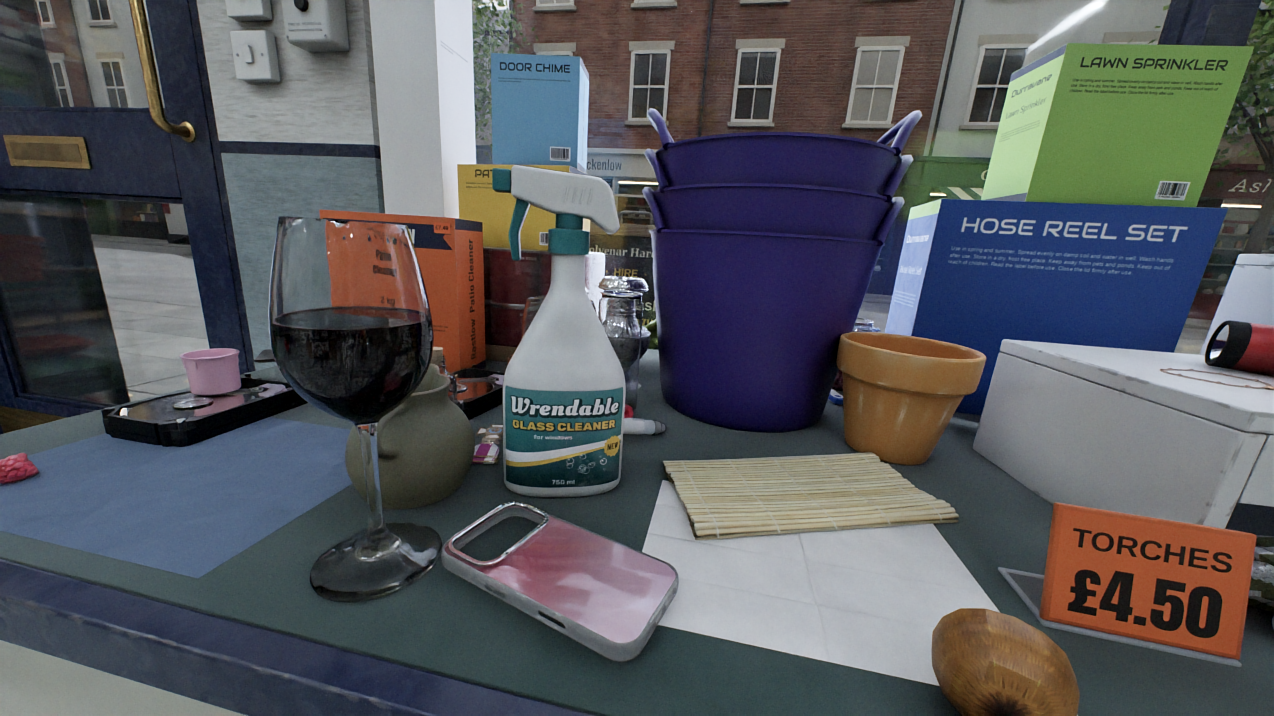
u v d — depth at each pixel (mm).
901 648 256
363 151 903
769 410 540
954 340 659
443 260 624
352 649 234
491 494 383
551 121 743
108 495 348
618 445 389
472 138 906
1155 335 598
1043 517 404
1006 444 489
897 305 750
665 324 587
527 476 374
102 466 387
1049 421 435
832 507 380
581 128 765
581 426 367
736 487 408
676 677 230
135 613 246
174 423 427
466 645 240
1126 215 577
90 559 283
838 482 431
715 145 468
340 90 883
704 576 303
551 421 362
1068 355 433
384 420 316
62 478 366
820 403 572
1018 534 375
